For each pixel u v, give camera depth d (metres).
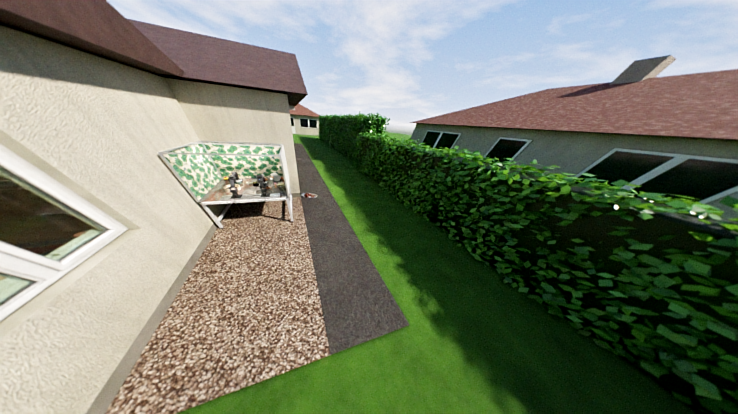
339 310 1.633
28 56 0.894
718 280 1.052
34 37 0.927
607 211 1.430
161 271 1.508
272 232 2.639
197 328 1.406
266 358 1.270
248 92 2.232
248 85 2.077
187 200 2.008
